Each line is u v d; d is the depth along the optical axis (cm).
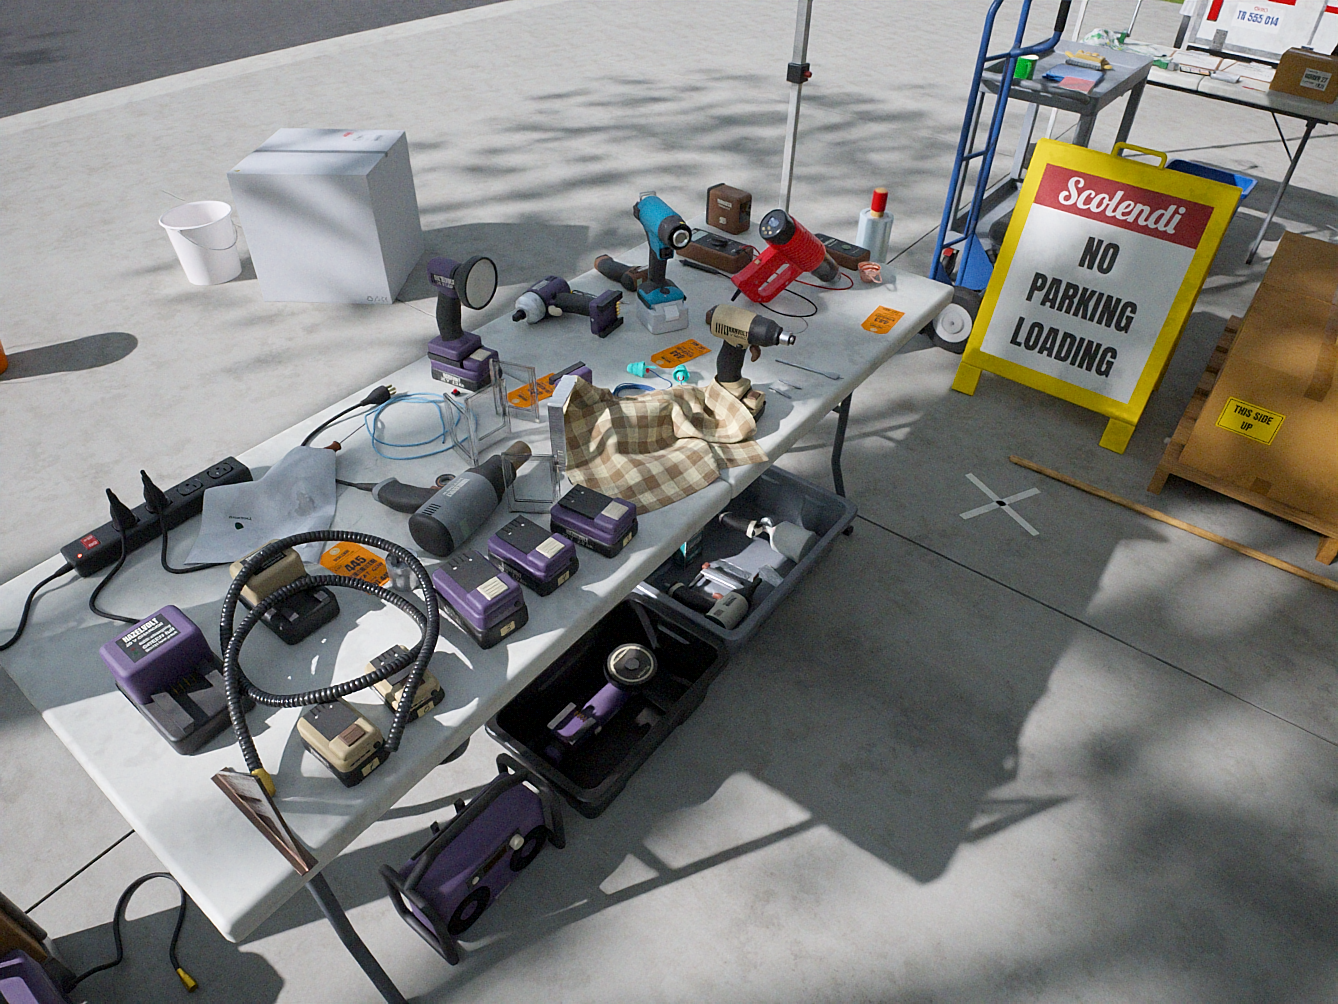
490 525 129.5
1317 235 418.4
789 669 202.6
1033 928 157.1
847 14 779.8
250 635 112.0
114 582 118.3
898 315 182.9
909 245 387.1
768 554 231.3
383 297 330.6
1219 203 234.9
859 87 587.3
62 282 343.3
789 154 245.8
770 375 163.4
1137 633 213.5
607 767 180.9
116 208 402.2
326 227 311.9
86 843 163.7
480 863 146.6
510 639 112.9
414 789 176.1
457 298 148.2
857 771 182.2
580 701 193.4
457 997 145.8
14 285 341.0
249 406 278.4
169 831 90.7
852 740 188.1
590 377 151.0
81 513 236.9
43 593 116.3
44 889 156.3
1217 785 180.6
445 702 105.0
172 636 99.7
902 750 186.4
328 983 146.5
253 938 151.7
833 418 281.3
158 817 91.9
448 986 147.1
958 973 150.8
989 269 331.5
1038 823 173.6
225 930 83.8
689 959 152.0
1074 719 193.3
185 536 125.8
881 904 160.3
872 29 733.7
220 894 85.8
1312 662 207.1
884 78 608.3
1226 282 370.9
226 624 104.4
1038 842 170.4
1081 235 258.3
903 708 194.9
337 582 113.4
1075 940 155.4
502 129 497.1
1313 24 525.2
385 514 130.8
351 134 332.2
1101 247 256.0
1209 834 171.9
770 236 174.4
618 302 173.7
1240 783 181.0
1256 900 161.1
